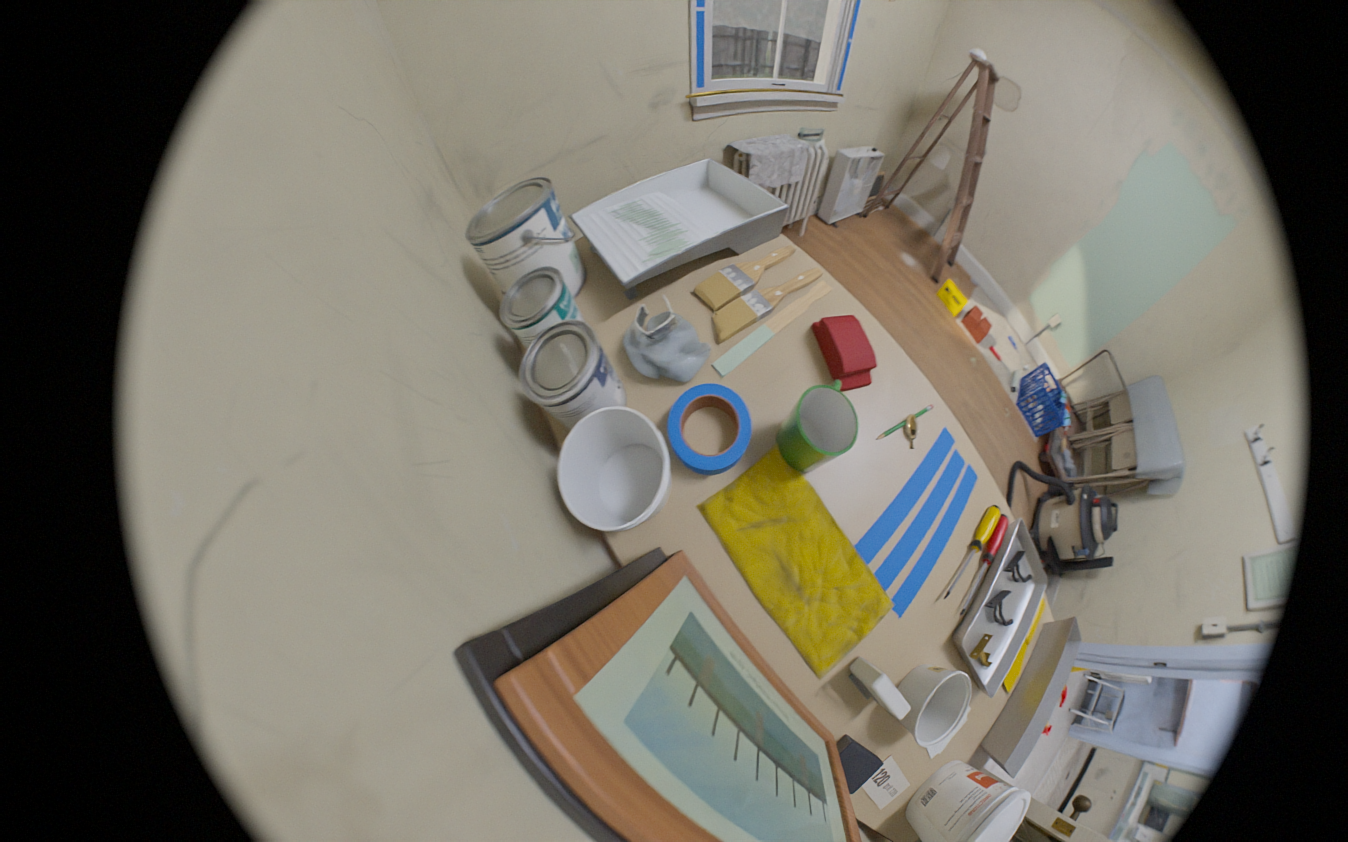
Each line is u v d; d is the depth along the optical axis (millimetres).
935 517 351
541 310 319
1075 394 1111
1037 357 1393
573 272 446
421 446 126
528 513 230
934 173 1443
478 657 72
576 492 285
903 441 394
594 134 639
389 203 128
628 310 467
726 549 339
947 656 269
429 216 237
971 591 294
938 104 983
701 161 545
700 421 400
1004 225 1171
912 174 1480
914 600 310
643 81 563
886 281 1538
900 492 366
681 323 458
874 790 186
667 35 445
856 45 640
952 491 365
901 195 1843
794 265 516
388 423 100
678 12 379
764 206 523
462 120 330
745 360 435
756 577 327
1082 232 569
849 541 342
